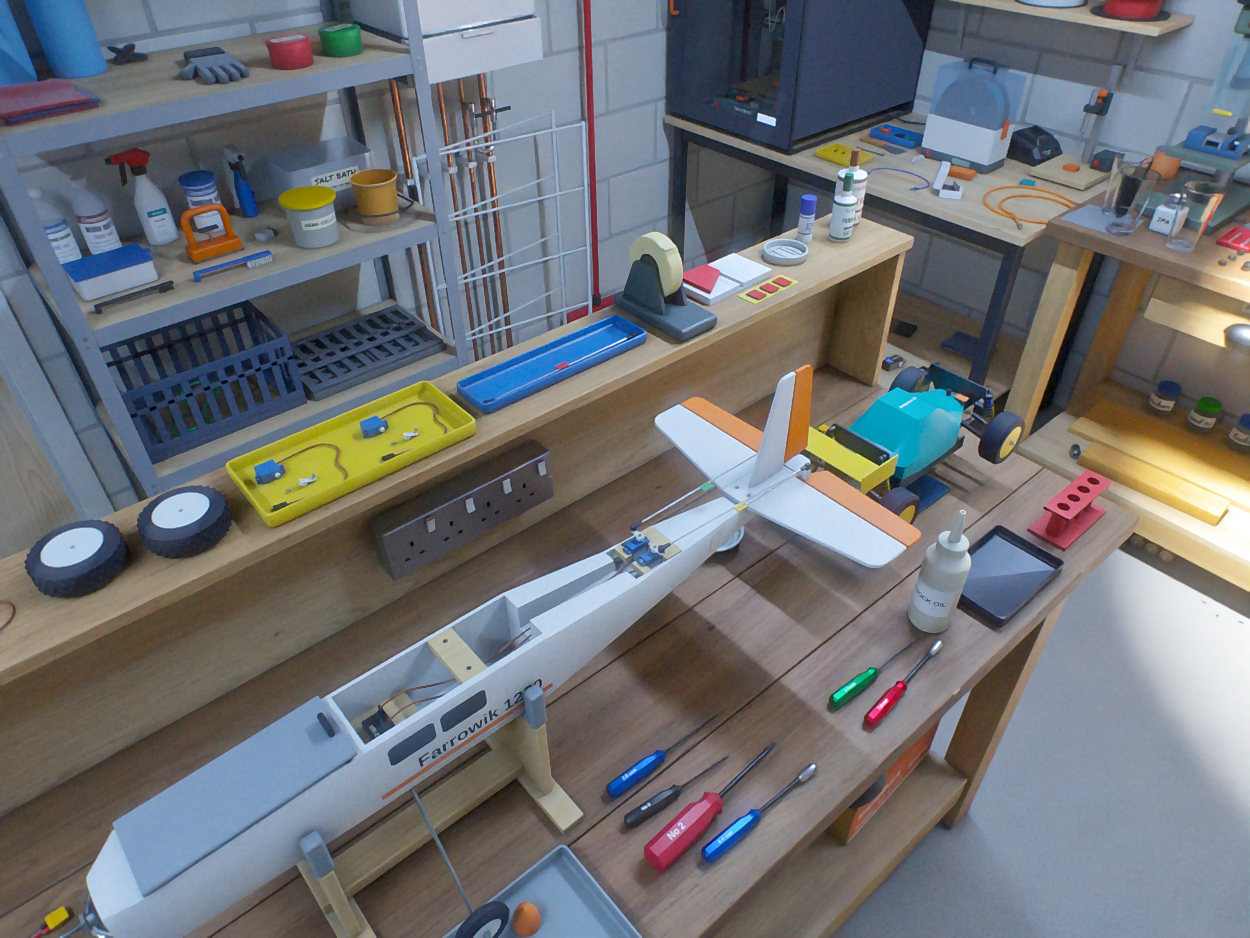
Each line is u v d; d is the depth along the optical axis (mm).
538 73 2705
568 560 1290
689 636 1174
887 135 2832
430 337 2494
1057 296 2331
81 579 826
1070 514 1269
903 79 2956
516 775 995
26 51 1773
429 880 920
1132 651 2266
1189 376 2741
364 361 2392
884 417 1269
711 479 1082
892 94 2956
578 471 1360
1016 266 2360
